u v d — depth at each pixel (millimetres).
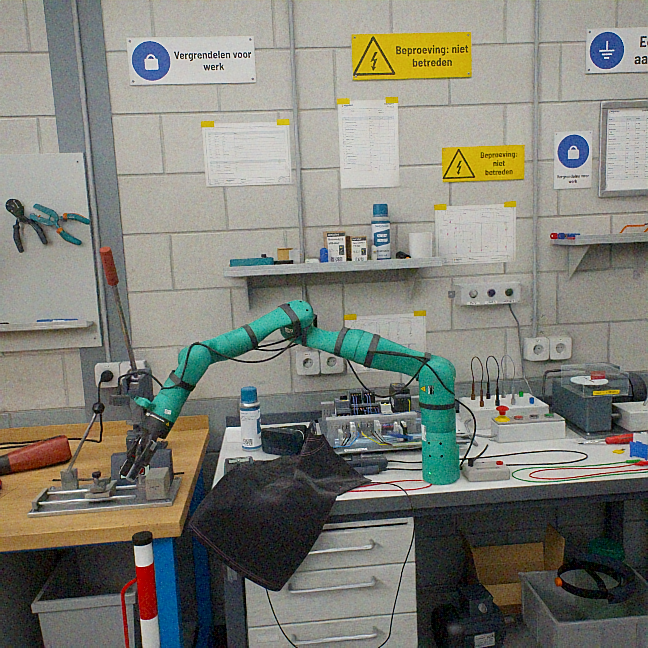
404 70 2177
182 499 1658
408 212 2249
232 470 1674
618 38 2227
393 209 2243
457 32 2176
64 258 2150
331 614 1687
